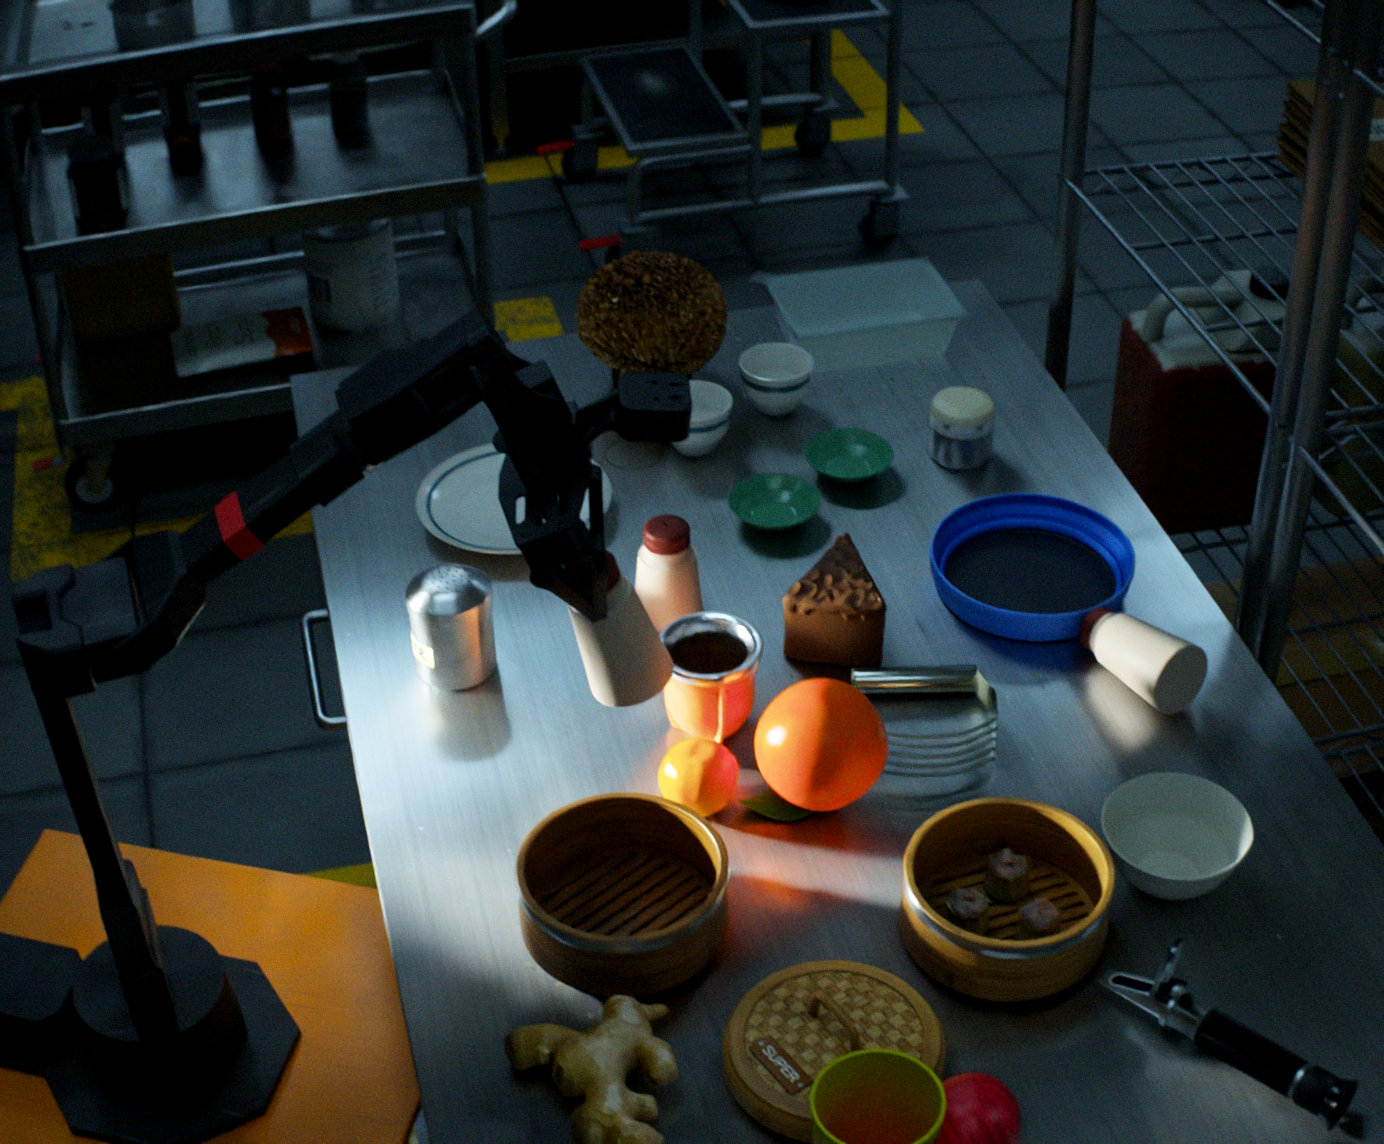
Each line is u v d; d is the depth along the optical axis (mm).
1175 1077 1361
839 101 4529
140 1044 1501
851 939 1474
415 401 1330
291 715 2904
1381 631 2283
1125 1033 1394
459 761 1632
